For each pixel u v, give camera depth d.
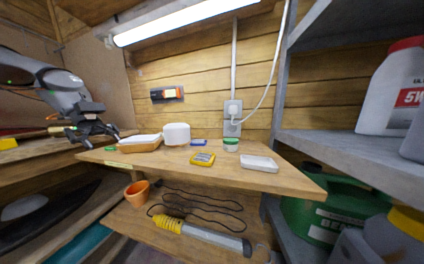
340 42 0.267
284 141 0.294
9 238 0.300
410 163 0.101
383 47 0.259
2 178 0.229
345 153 0.140
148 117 0.556
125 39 0.336
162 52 0.445
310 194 0.139
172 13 0.281
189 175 0.195
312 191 0.138
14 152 0.231
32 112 0.539
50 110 0.599
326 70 0.306
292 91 0.345
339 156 0.148
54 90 0.302
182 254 0.284
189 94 0.457
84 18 0.311
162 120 0.533
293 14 0.286
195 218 0.386
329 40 0.273
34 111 0.545
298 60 0.320
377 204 0.219
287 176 0.172
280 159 0.238
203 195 0.498
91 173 0.729
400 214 0.117
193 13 0.259
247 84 0.379
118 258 0.564
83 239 0.462
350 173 0.134
